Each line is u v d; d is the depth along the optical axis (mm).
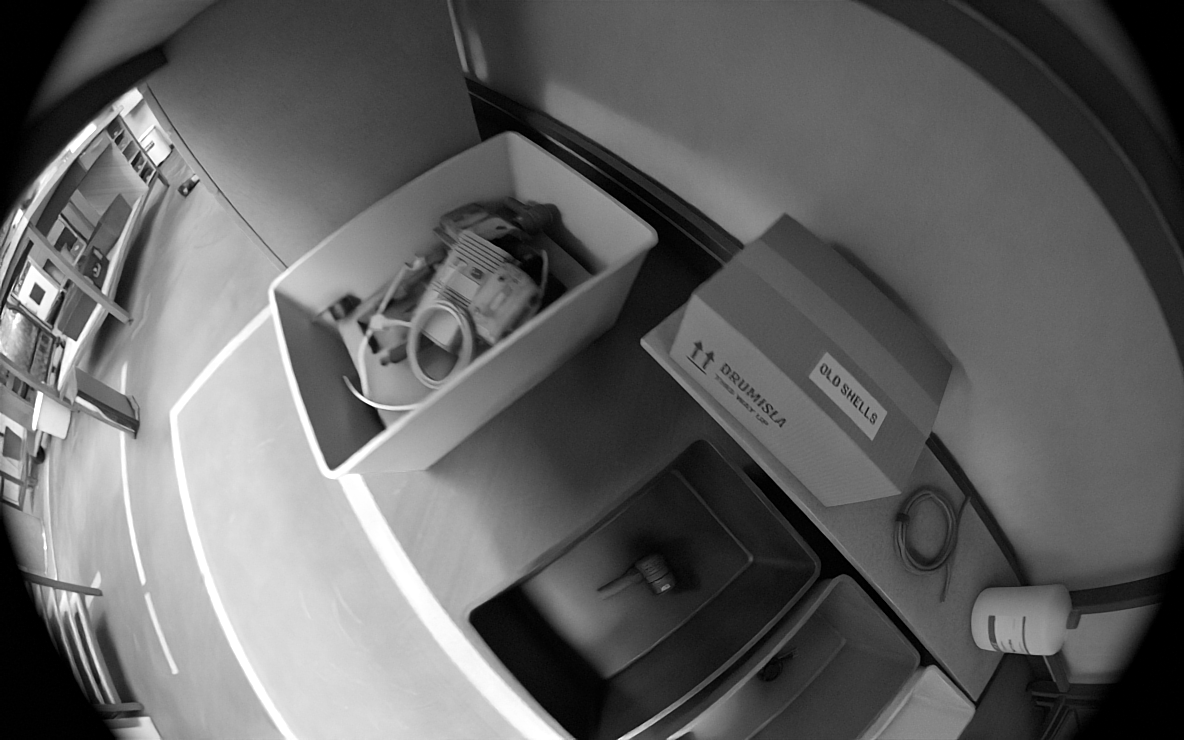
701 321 384
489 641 352
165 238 1041
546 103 826
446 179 631
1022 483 321
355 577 519
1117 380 134
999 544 348
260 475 590
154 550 442
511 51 765
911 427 298
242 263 880
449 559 553
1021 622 183
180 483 551
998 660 226
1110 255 114
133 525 453
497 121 1087
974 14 124
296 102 417
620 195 856
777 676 419
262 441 625
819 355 335
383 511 584
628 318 758
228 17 207
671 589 530
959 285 333
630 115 648
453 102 652
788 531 395
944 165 270
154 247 1026
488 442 648
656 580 510
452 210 678
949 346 388
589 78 652
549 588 533
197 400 660
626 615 512
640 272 809
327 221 640
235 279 850
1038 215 190
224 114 322
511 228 608
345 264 591
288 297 532
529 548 567
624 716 327
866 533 382
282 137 442
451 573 542
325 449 395
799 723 345
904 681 267
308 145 494
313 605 481
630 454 639
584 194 593
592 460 635
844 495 353
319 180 563
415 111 609
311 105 443
